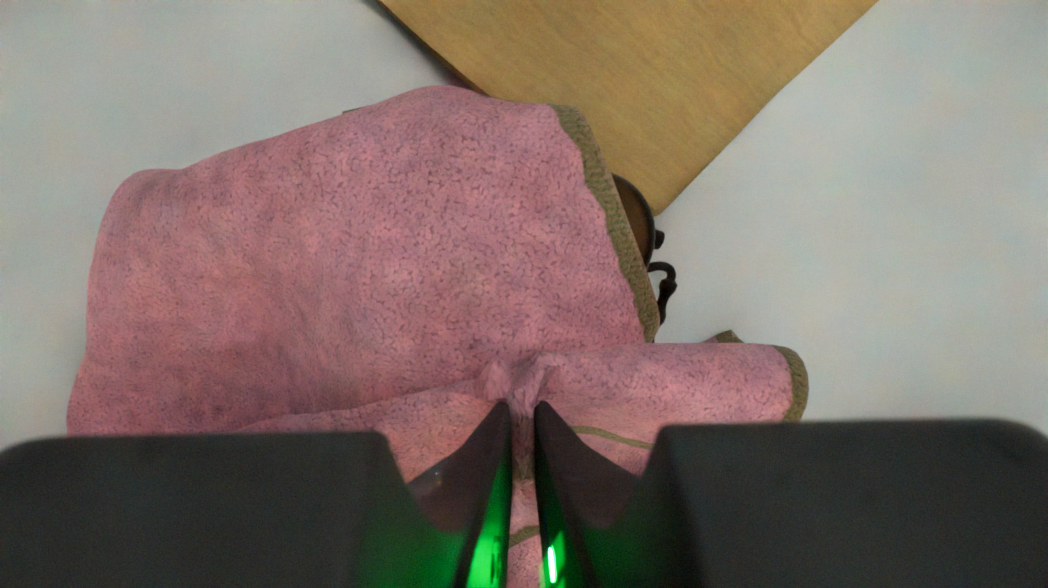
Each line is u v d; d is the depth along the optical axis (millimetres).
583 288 152
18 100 202
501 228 145
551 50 198
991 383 231
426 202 144
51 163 204
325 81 208
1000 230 228
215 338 190
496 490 97
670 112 200
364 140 149
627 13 206
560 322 153
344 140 151
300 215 153
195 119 206
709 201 220
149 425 207
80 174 205
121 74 204
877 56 220
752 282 223
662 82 203
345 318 153
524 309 149
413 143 146
